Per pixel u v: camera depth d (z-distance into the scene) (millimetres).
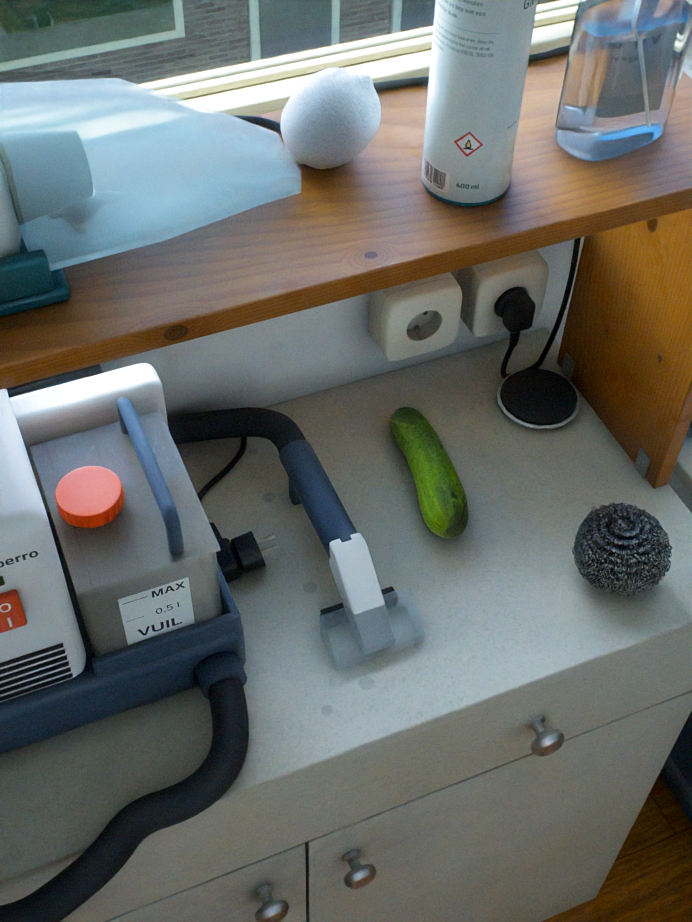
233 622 947
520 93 779
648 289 1073
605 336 1170
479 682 1019
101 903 1008
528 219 823
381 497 1155
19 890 928
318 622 1057
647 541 1040
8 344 729
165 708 997
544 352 1275
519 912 1567
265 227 811
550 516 1143
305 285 772
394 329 1161
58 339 733
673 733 1282
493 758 1125
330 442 1202
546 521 1139
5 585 802
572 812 1344
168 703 1000
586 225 834
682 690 1195
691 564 1108
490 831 1278
